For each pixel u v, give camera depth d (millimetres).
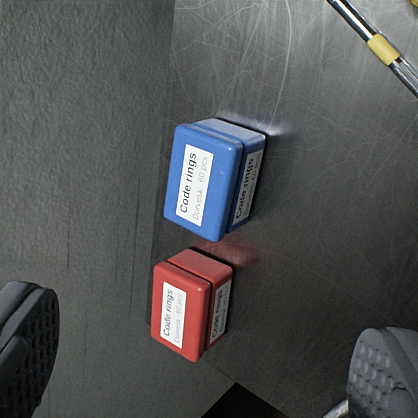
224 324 332
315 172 259
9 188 276
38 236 307
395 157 229
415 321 246
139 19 308
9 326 92
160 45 332
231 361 345
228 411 1627
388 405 83
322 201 261
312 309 286
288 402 320
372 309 260
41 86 267
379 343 97
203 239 329
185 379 588
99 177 332
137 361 474
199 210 271
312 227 270
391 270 247
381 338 96
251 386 339
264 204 287
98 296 382
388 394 90
